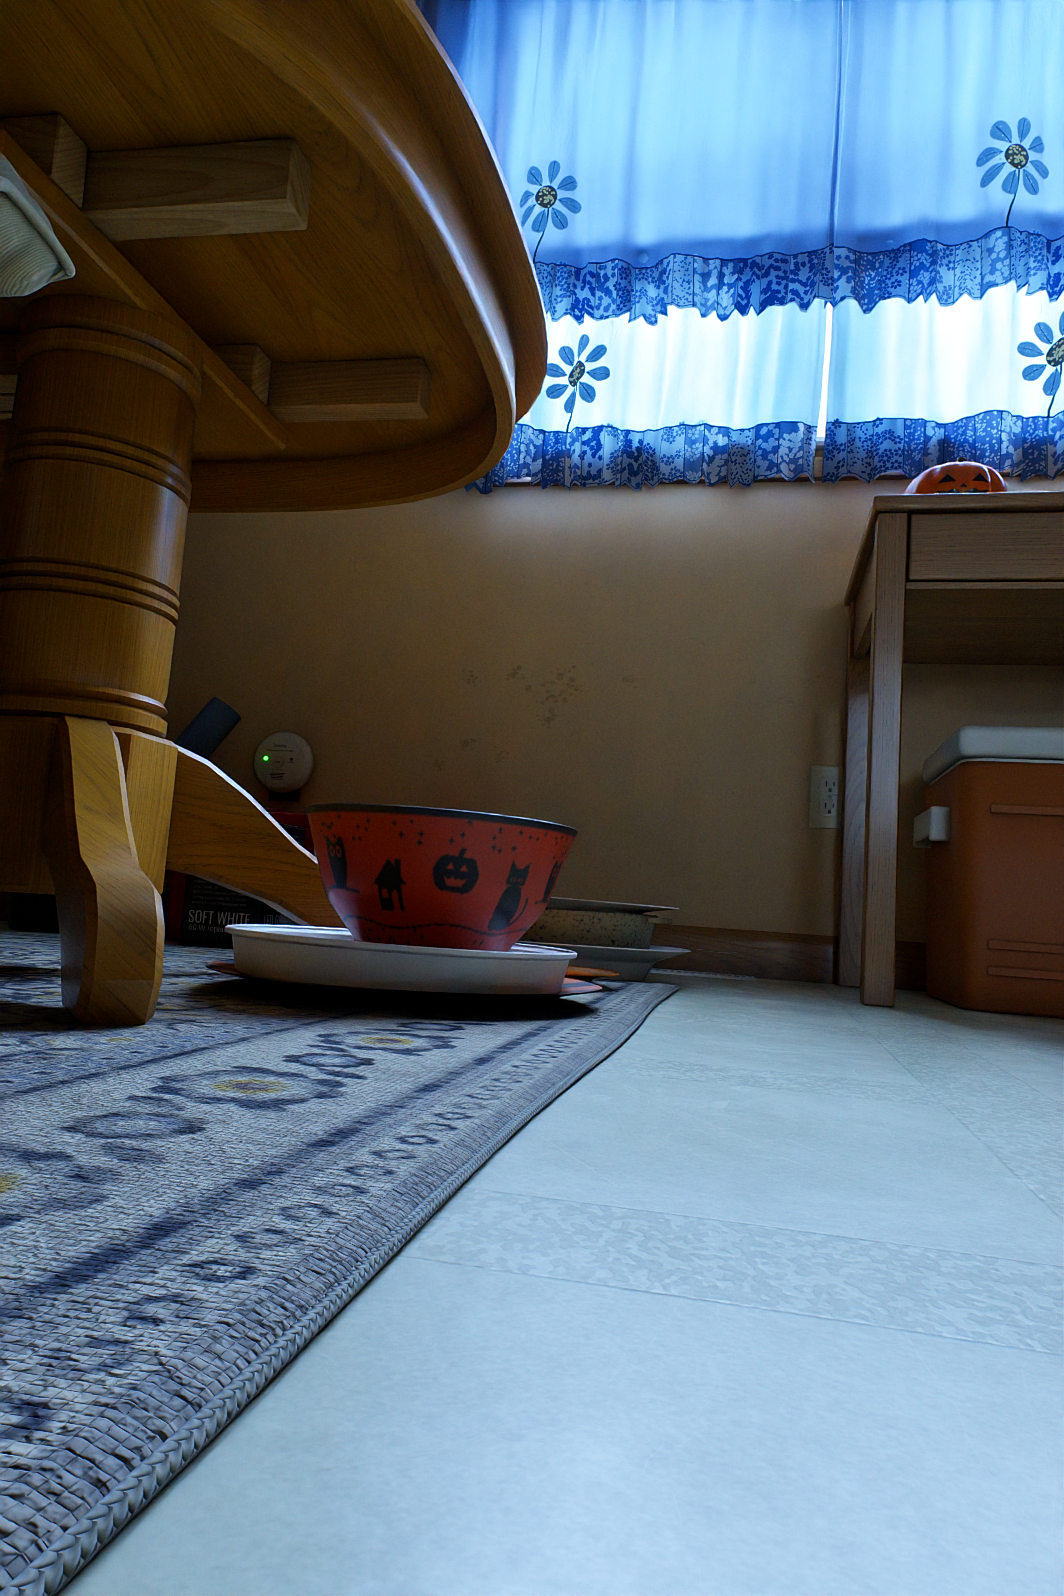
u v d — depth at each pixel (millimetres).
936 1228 373
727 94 2023
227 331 1243
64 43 840
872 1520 188
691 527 2027
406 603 2123
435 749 2072
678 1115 544
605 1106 555
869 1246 346
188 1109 445
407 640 2112
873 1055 861
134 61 851
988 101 1909
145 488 1039
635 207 2042
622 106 2042
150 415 1046
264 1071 547
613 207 2027
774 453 1940
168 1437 191
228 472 1613
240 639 2185
